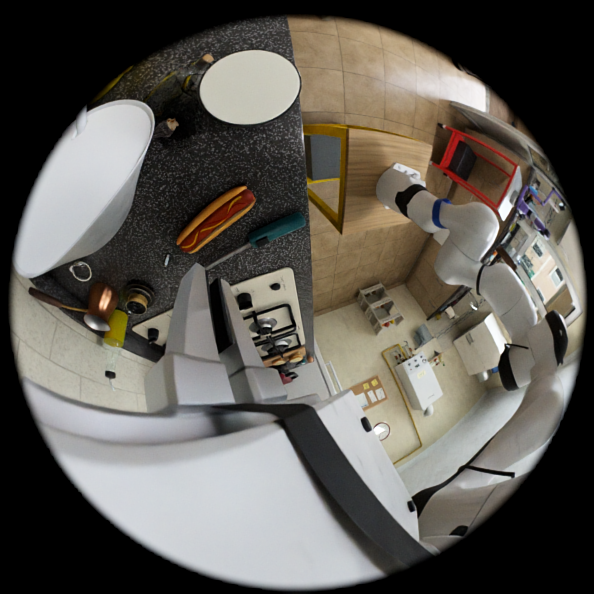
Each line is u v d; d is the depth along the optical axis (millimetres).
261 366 51
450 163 761
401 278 2776
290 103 80
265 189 229
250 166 191
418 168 404
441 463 926
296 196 255
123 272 226
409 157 366
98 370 214
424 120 590
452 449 1024
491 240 203
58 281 117
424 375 1735
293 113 137
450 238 301
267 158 188
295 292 475
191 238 222
